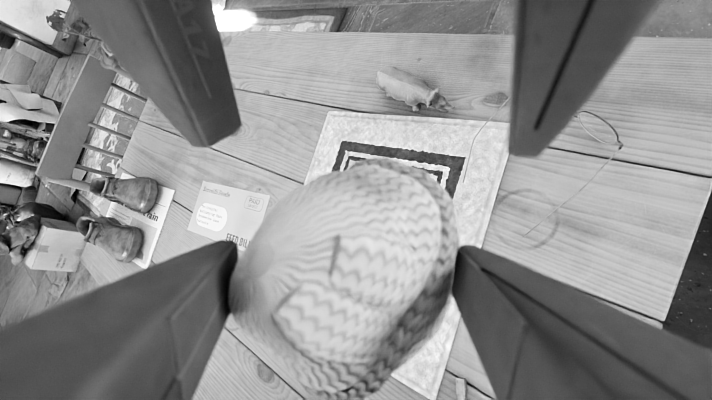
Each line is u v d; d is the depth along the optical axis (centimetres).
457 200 46.2
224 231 70.3
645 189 36.3
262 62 77.7
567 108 6.1
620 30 5.2
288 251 8.0
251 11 226.3
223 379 61.1
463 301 10.2
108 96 320.7
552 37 5.6
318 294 8.0
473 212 44.7
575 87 5.8
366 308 8.7
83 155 318.2
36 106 346.4
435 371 42.5
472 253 10.2
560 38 5.5
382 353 10.2
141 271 8.3
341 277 8.0
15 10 376.6
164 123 95.0
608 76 40.7
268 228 8.5
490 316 8.3
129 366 5.5
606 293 35.9
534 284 8.3
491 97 47.6
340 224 8.2
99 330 6.0
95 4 8.6
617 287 35.6
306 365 9.9
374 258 8.1
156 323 6.4
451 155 48.2
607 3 5.1
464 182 46.2
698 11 100.6
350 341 8.7
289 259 8.0
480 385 40.0
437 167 48.8
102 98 108.1
